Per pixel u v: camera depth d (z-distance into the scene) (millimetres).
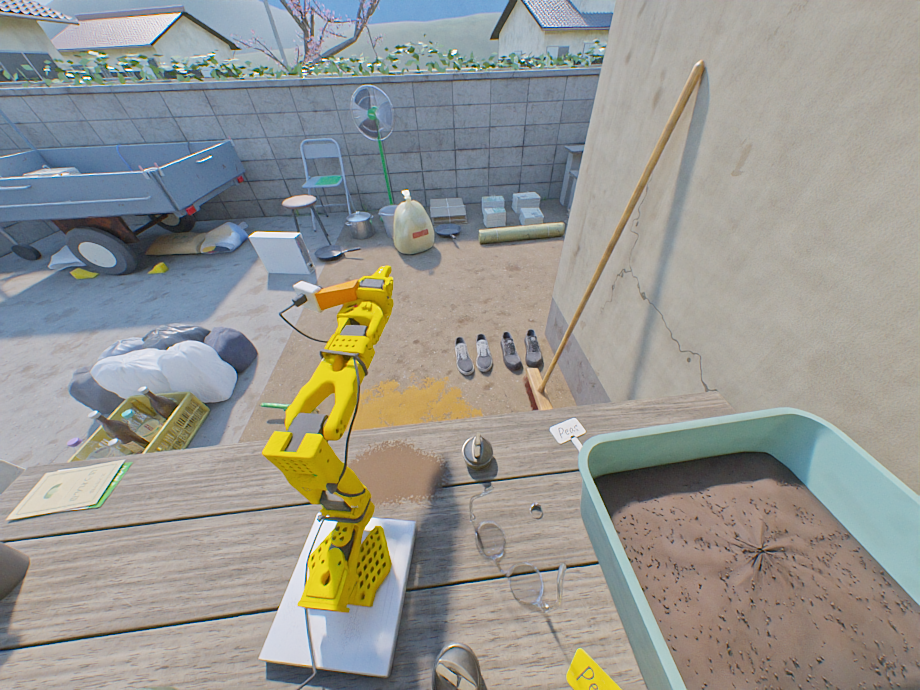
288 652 347
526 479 503
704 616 322
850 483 389
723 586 333
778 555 347
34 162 2765
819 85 480
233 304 2289
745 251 620
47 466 542
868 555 370
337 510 363
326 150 3130
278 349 1908
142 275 2654
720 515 385
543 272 2519
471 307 2184
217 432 1481
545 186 3746
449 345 1895
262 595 401
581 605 385
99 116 2859
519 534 445
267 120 3012
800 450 438
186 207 2369
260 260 2807
